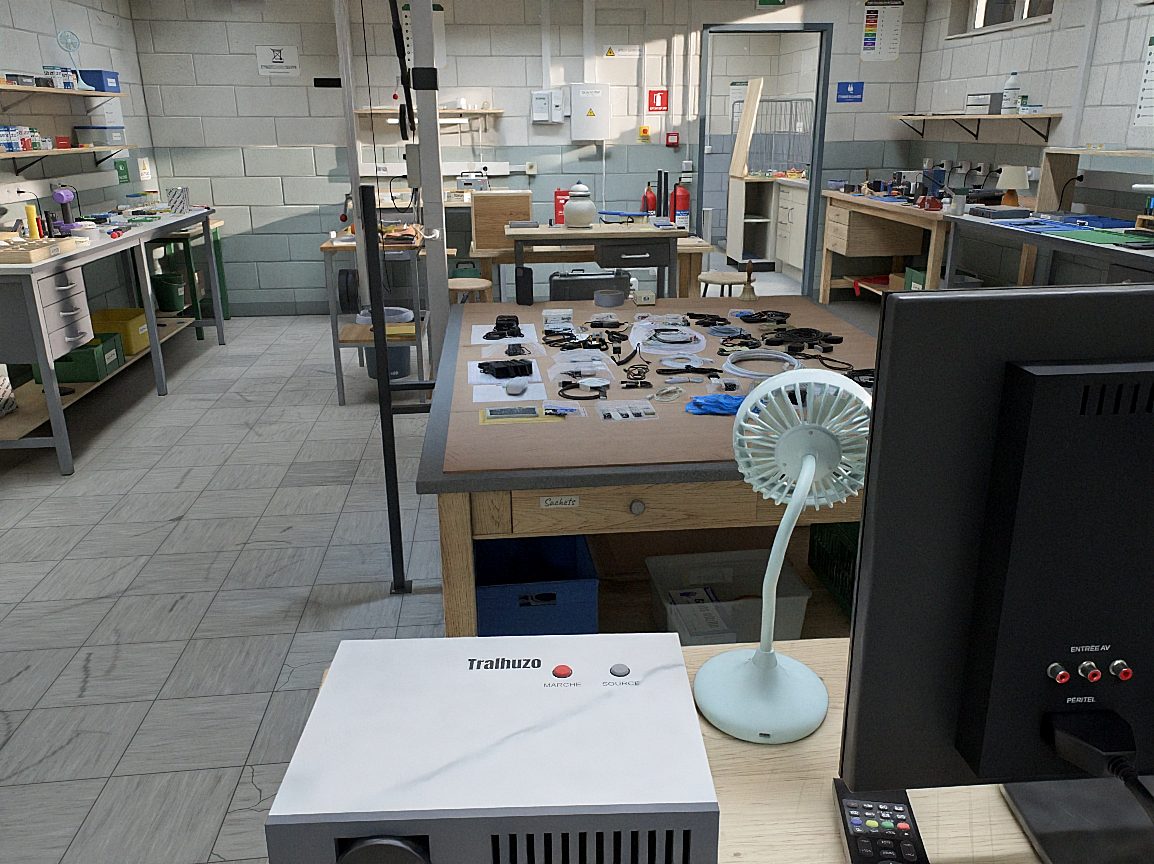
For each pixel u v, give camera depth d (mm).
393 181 7097
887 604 599
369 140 6989
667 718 671
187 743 2311
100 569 3207
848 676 636
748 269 3785
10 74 4659
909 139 7380
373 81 6867
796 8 6995
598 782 607
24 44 5068
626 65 7001
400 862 578
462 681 716
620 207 7323
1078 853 661
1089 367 539
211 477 4018
